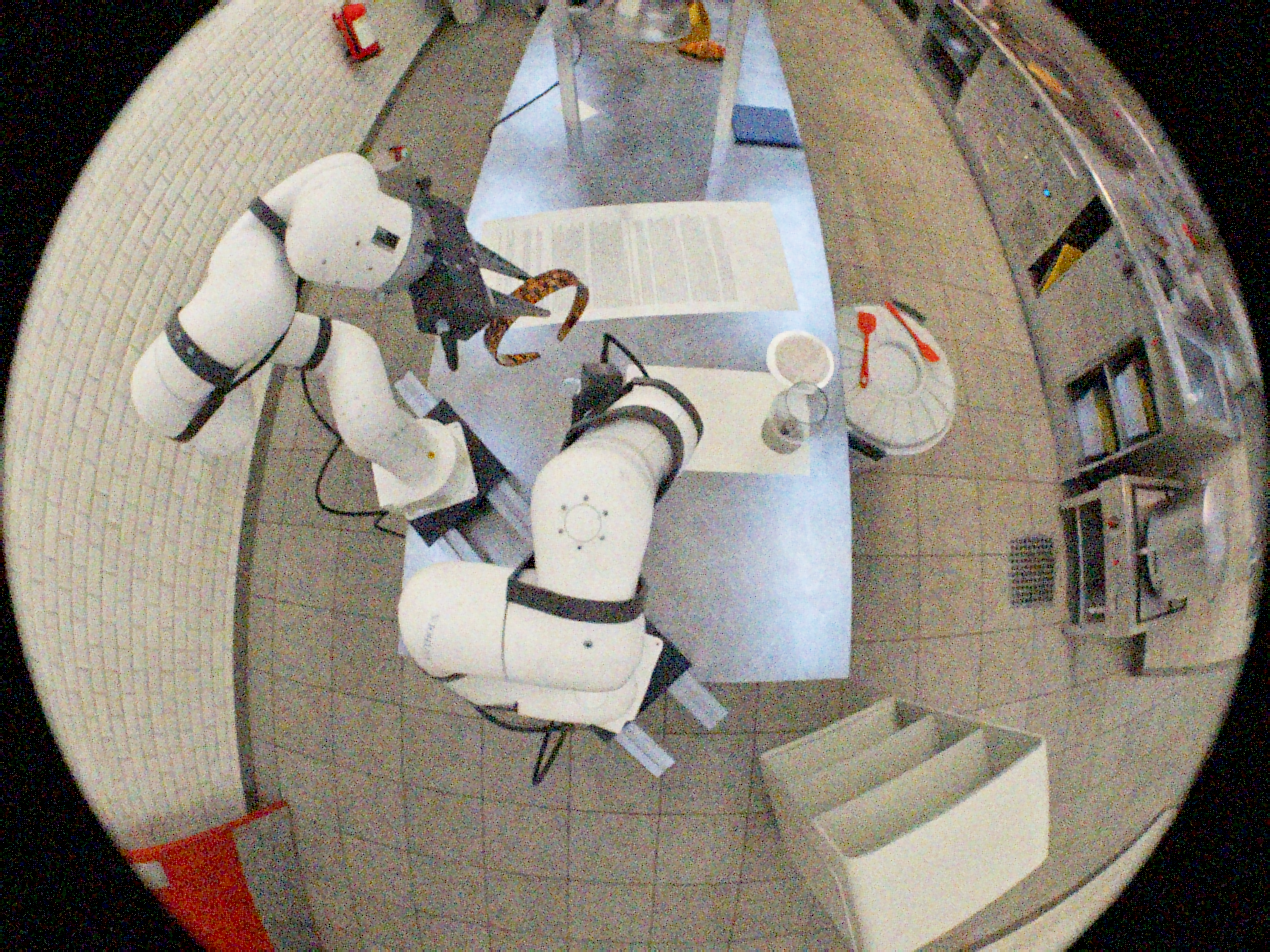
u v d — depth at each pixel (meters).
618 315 0.941
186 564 1.327
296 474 1.807
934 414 1.277
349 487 1.794
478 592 0.327
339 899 1.398
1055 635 1.642
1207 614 1.052
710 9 1.241
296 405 1.873
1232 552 0.912
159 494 1.193
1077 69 1.243
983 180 2.112
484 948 1.380
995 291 2.001
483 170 1.037
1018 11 1.425
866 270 2.001
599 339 0.930
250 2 0.719
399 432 0.603
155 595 1.147
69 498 0.749
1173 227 1.065
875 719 1.547
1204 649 1.012
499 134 1.068
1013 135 1.607
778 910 1.430
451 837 1.506
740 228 0.989
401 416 0.610
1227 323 0.829
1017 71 1.355
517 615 0.320
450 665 0.329
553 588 0.313
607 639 0.317
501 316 0.531
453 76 2.363
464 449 0.820
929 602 1.692
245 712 1.555
